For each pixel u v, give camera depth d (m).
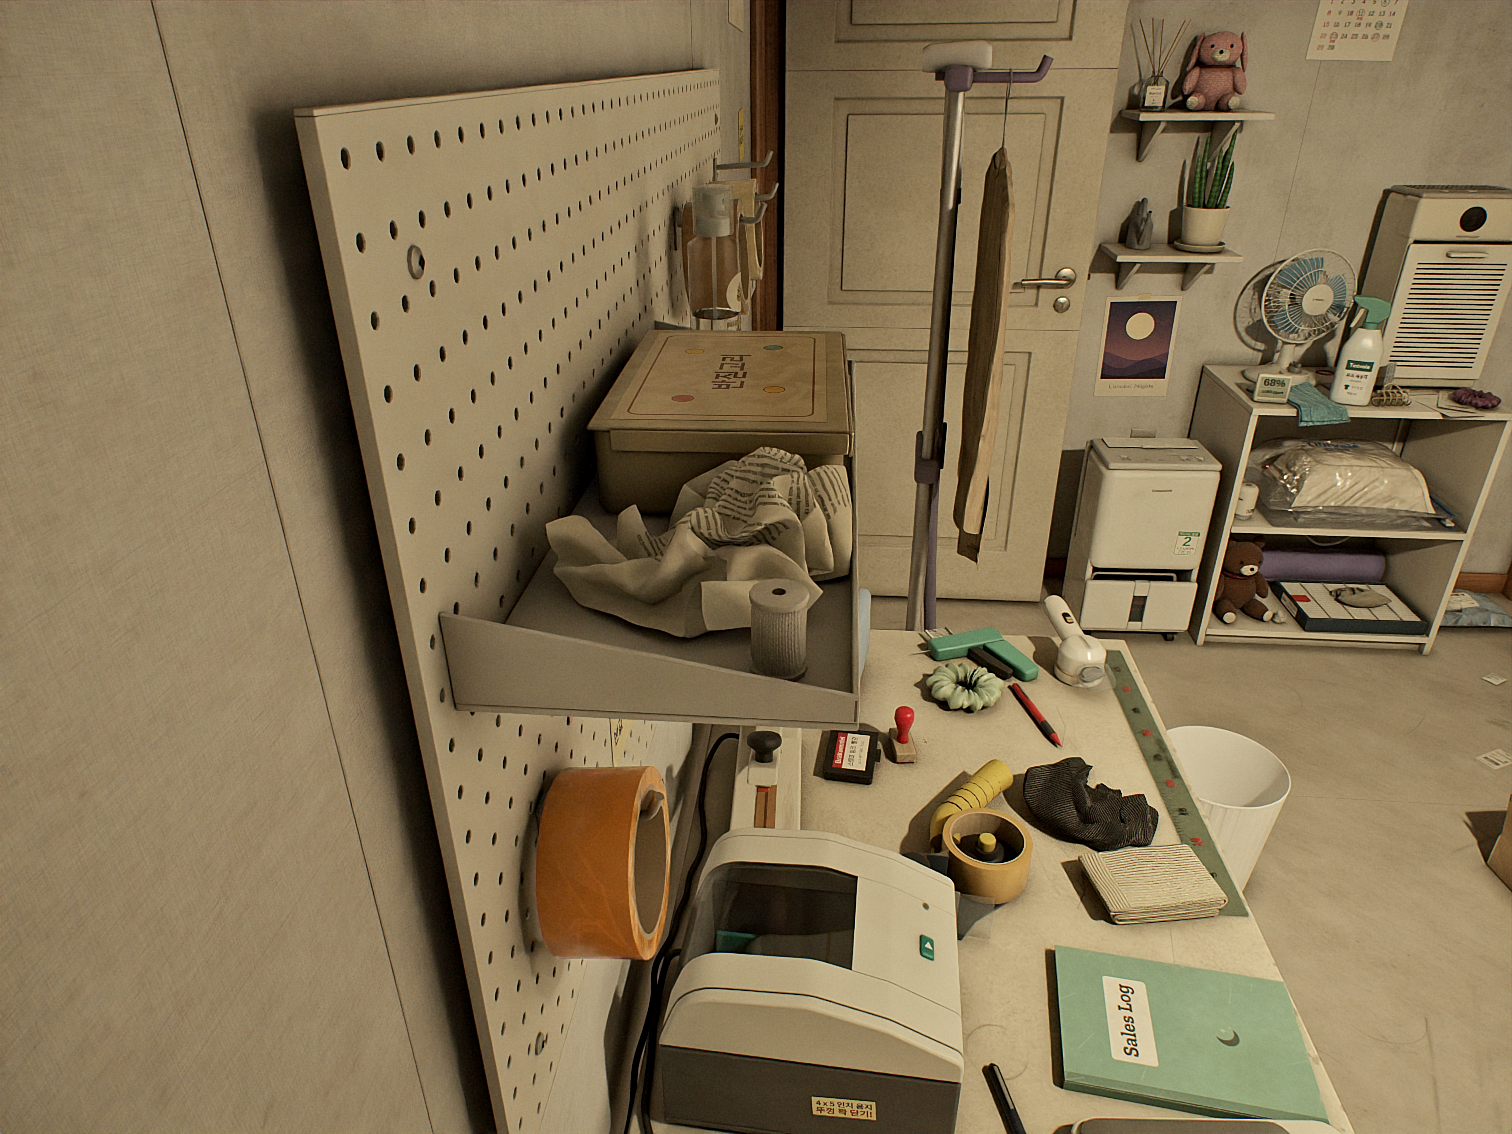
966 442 1.632
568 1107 0.696
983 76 1.395
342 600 0.347
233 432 0.281
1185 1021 0.891
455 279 0.392
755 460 0.476
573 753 0.596
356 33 0.343
